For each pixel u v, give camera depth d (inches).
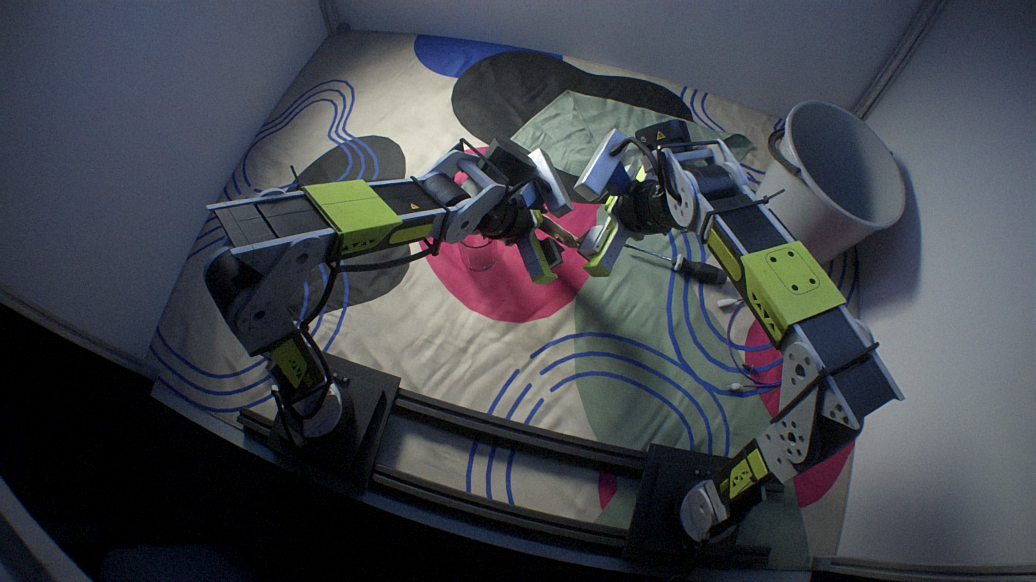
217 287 13.50
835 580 50.15
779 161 27.33
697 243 34.35
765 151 38.31
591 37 39.51
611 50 40.24
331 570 52.97
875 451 24.92
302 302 32.32
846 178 31.91
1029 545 8.65
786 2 28.91
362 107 39.78
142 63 22.74
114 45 19.64
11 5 10.53
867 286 31.59
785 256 14.00
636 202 21.42
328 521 55.86
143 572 31.93
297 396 20.55
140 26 21.14
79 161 20.08
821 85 34.58
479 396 29.88
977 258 18.45
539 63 41.96
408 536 55.56
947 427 18.27
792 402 12.47
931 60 23.22
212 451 58.75
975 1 16.39
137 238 27.38
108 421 59.01
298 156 37.66
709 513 19.88
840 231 26.49
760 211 15.75
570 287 32.88
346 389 27.90
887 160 27.19
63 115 17.61
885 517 21.06
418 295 32.60
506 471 27.98
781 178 28.99
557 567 54.07
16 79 13.07
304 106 40.13
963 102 19.81
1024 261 14.13
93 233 22.82
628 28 37.34
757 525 25.99
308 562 53.19
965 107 19.63
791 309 12.57
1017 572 8.20
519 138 38.03
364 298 32.48
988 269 17.30
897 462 22.05
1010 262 15.34
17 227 16.07
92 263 23.21
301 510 56.24
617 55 40.58
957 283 20.22
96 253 23.44
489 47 42.95
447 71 41.51
